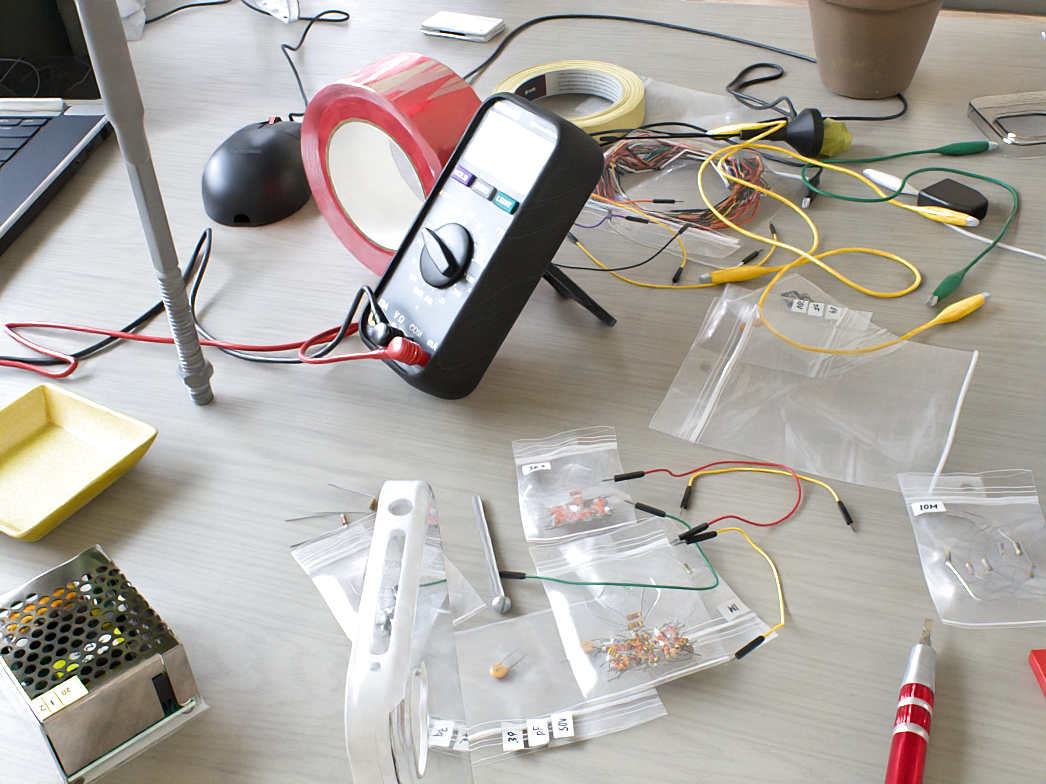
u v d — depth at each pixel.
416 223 0.635
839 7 0.844
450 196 0.626
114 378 0.664
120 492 0.587
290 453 0.603
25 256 0.778
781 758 0.446
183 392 0.650
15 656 0.483
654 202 0.754
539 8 1.083
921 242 0.728
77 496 0.559
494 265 0.590
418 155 0.652
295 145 0.815
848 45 0.862
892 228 0.743
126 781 0.454
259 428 0.621
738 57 0.969
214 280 0.740
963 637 0.486
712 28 1.022
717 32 1.014
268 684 0.487
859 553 0.526
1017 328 0.653
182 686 0.466
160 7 1.144
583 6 1.081
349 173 0.722
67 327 0.696
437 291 0.613
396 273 0.637
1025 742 0.445
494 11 1.084
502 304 0.602
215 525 0.564
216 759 0.460
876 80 0.876
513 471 0.583
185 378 0.624
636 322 0.678
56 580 0.487
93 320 0.712
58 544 0.560
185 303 0.604
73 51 0.911
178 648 0.457
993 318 0.661
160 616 0.520
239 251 0.767
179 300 0.601
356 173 0.726
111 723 0.451
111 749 0.456
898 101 0.887
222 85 0.984
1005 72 0.917
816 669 0.478
